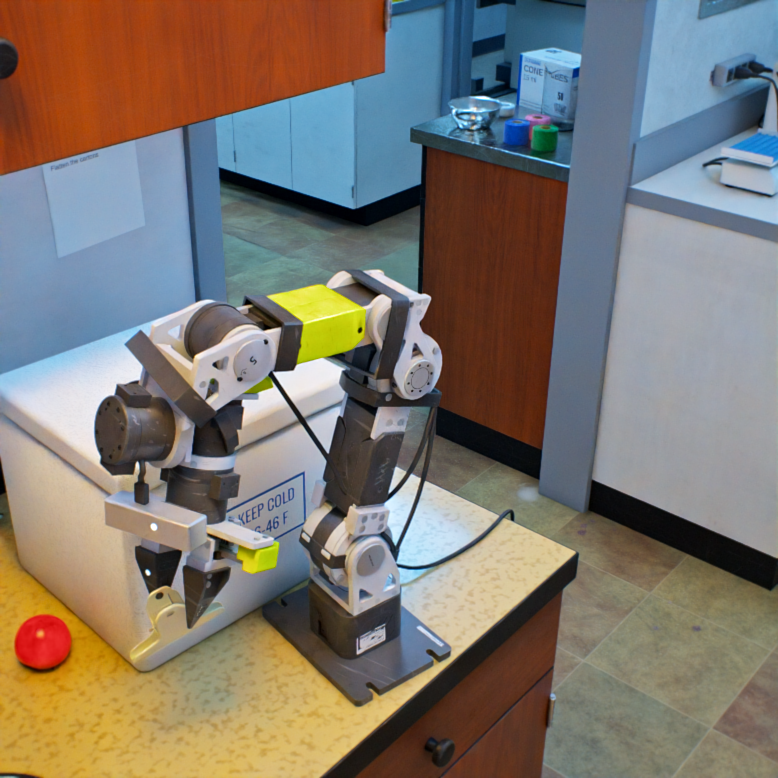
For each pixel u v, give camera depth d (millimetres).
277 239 4632
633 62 2395
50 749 1067
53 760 1055
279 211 4921
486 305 2986
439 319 3117
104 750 1067
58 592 1243
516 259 2864
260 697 1130
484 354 3056
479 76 6756
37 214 1362
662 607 2635
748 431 2569
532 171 2724
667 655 2493
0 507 1410
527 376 2985
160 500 1013
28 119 934
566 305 2747
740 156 2454
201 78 1063
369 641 1171
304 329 952
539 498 3021
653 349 2655
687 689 2402
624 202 2550
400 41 4549
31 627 1143
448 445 3249
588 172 2567
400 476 1486
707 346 2557
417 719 1156
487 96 6651
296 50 1148
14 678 1148
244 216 4861
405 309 1005
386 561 1137
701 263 2489
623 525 2917
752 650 2511
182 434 914
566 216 2651
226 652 1187
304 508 1240
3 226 1331
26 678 1148
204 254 1584
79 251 1428
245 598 1223
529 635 1349
